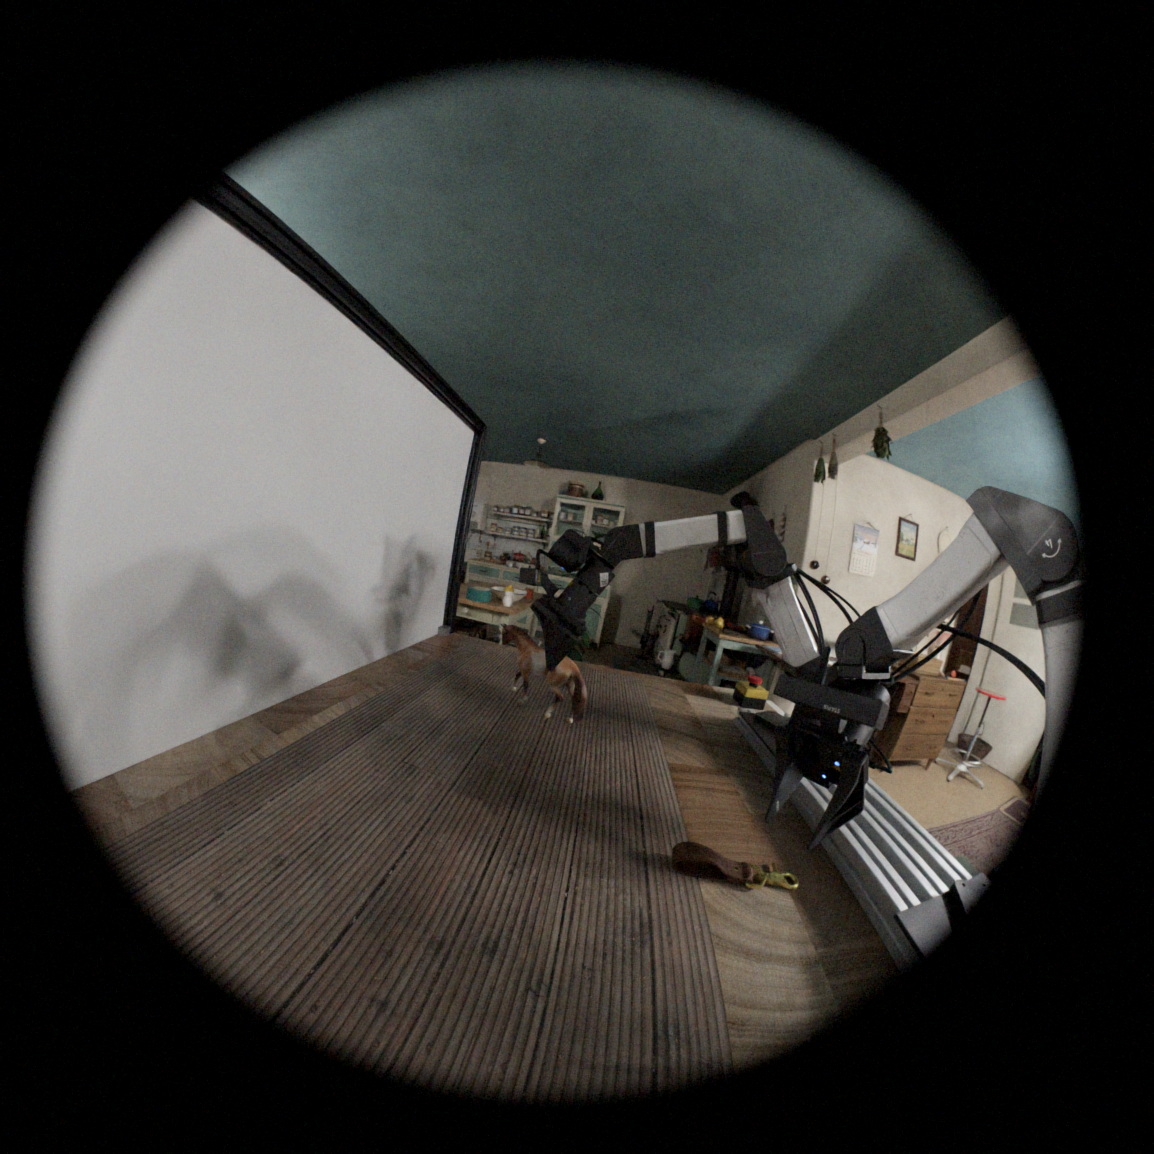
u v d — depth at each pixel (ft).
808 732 0.917
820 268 2.063
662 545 1.701
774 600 1.567
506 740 1.554
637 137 1.245
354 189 1.752
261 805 0.714
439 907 0.612
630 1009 0.363
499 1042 0.262
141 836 0.317
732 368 4.734
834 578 6.259
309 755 1.049
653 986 0.425
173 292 0.382
